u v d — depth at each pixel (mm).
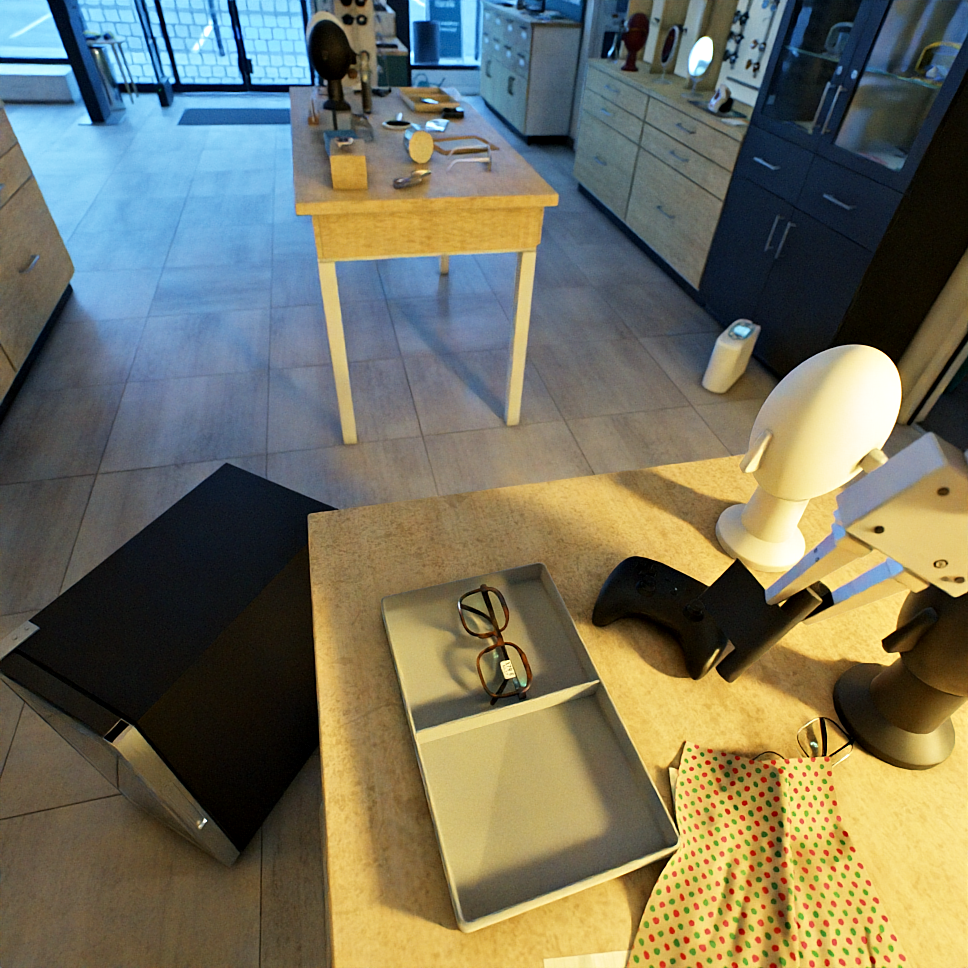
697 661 634
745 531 778
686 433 2465
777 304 2640
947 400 2749
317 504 1178
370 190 1744
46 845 1285
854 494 399
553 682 639
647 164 3520
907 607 512
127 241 3576
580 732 600
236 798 1185
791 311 2563
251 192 4285
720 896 501
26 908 1204
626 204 3832
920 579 417
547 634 682
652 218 3552
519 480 2209
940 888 516
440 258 3368
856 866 524
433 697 620
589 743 592
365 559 751
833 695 643
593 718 612
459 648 663
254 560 1070
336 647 660
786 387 631
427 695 621
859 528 390
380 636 673
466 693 625
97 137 5089
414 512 814
